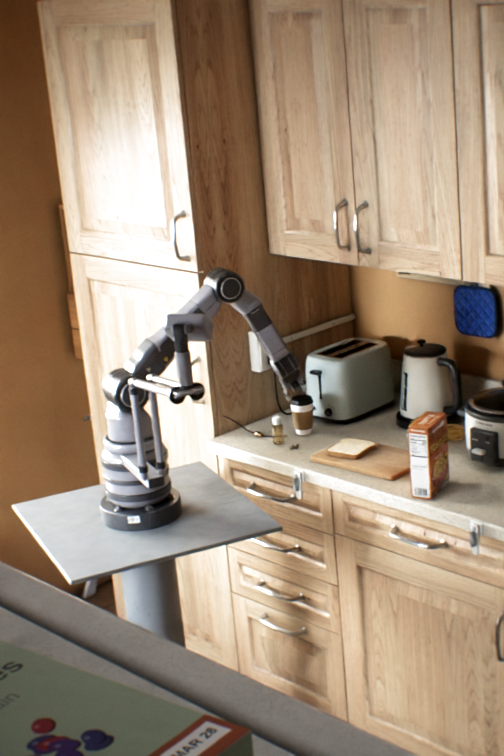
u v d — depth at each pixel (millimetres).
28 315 4675
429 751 3595
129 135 3790
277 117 3737
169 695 1066
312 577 3748
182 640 3545
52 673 991
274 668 3998
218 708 1058
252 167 3811
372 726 3738
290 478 3697
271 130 3763
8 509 4755
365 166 3548
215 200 3737
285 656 3938
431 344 3818
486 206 3307
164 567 3447
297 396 3843
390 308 4085
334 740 993
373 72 3449
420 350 3771
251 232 3851
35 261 4657
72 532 3390
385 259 3589
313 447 3740
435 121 3339
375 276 4093
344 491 3500
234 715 1046
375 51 3422
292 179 3759
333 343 4168
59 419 4842
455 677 3445
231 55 3687
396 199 3504
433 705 3535
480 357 3883
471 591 3318
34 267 4658
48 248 4685
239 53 3706
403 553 3456
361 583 3617
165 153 3707
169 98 3621
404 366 3794
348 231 3658
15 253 4595
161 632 3488
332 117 3584
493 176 3264
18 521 4794
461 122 3283
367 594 3607
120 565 3182
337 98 3552
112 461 3347
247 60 3730
